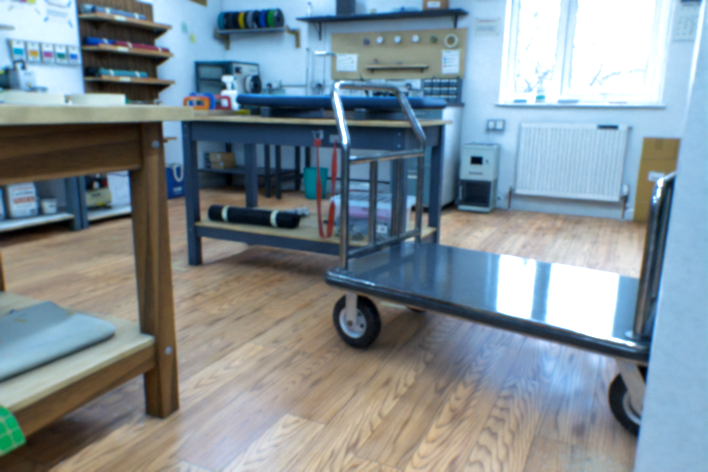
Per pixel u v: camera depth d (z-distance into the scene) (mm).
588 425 1617
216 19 5831
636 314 1476
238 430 1564
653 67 4482
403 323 2346
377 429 1579
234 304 2537
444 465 1426
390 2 5118
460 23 4892
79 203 3924
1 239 3648
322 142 2645
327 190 5761
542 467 1426
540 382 1863
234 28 5663
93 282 2816
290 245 2836
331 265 3173
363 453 1470
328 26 5421
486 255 2283
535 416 1659
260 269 3076
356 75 5365
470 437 1548
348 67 5383
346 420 1621
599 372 1941
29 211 3747
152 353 1559
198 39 5628
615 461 1456
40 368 1367
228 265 3143
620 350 1457
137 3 4898
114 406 1679
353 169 5605
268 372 1902
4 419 1174
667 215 1551
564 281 1960
